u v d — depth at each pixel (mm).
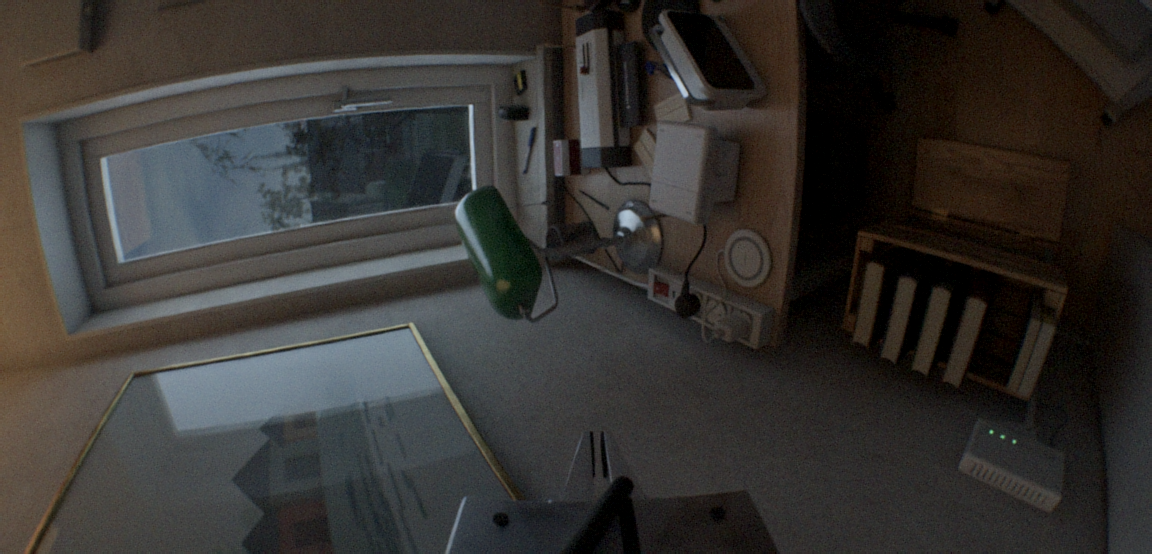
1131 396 252
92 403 411
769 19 549
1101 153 498
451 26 890
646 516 139
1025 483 279
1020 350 376
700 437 509
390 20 811
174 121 706
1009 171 597
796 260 1200
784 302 639
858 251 655
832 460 435
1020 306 476
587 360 707
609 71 820
